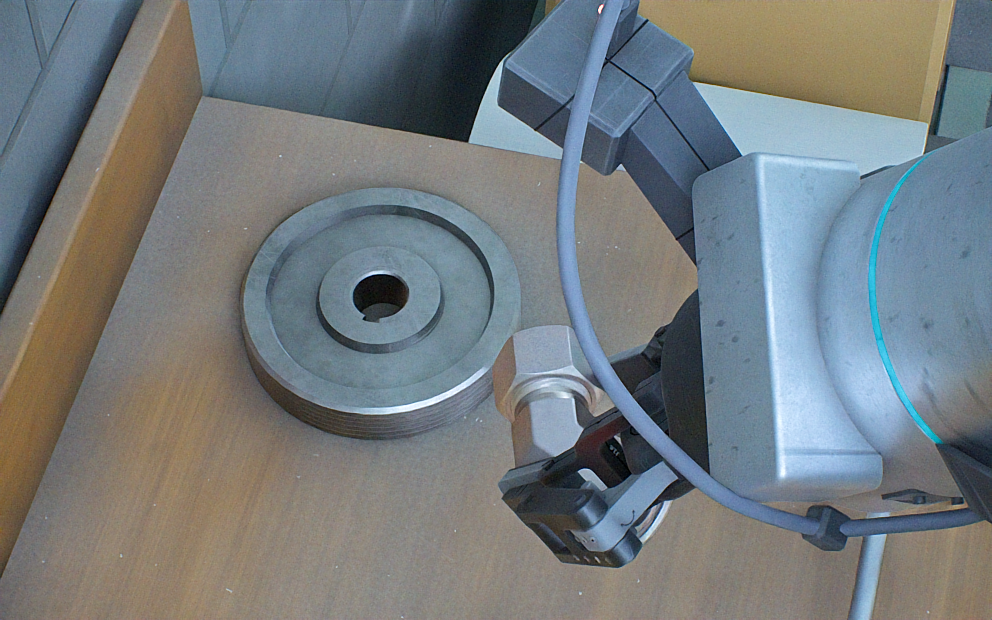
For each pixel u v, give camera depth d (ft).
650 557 3.457
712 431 2.243
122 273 3.741
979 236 1.994
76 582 3.446
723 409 2.229
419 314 3.618
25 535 3.494
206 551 3.474
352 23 5.310
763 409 2.171
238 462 3.564
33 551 3.477
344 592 3.431
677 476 2.542
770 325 2.171
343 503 3.519
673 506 3.507
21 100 3.430
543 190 3.861
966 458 2.083
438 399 3.531
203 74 4.282
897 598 3.410
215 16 4.287
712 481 2.182
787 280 2.187
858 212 2.194
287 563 3.460
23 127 3.458
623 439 2.630
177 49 3.803
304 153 3.915
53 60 3.527
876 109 6.009
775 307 2.175
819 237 2.214
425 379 3.567
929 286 2.049
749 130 5.332
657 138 2.311
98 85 3.743
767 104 5.452
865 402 2.161
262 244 3.706
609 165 2.323
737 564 3.448
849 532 2.280
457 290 3.664
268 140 3.932
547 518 2.600
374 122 5.711
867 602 3.284
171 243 3.809
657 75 2.318
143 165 3.744
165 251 3.800
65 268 3.475
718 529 3.483
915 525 2.283
